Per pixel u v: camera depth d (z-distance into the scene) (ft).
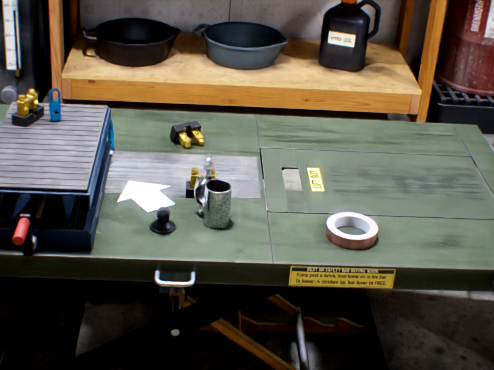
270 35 11.873
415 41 12.766
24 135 5.802
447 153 7.015
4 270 5.380
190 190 6.055
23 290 7.719
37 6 10.808
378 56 12.151
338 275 5.505
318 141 7.043
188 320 5.973
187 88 10.974
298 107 11.173
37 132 5.846
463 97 11.634
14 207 5.789
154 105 11.868
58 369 6.210
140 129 7.016
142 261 5.389
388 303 8.185
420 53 12.864
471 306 8.226
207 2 12.334
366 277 5.523
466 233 5.918
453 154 7.006
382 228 5.902
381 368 7.098
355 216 5.857
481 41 11.344
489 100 11.590
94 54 11.470
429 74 11.017
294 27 12.581
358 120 7.469
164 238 5.605
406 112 11.273
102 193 5.983
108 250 5.437
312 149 6.909
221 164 6.567
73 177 5.328
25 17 10.360
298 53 12.024
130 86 10.925
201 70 11.207
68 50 12.601
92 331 7.520
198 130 6.898
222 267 5.437
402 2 12.329
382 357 7.224
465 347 7.668
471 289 5.612
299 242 5.674
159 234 5.643
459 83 11.756
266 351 6.672
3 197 5.596
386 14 12.538
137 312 7.803
